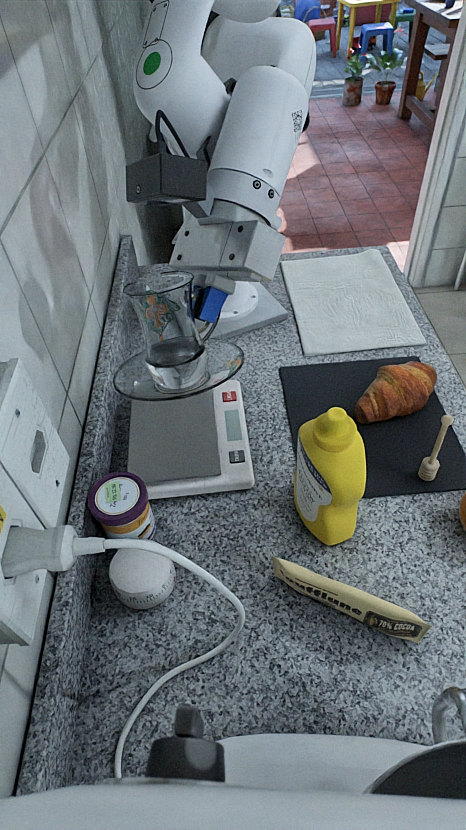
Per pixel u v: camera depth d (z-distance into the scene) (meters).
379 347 0.792
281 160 0.456
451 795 0.345
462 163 1.957
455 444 0.653
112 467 0.666
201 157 0.502
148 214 1.375
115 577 0.517
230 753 0.412
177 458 0.629
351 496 0.479
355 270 0.948
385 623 0.473
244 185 0.445
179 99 0.446
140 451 0.640
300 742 0.416
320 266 0.963
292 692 0.470
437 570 0.542
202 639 0.508
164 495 0.615
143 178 0.417
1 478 0.315
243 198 0.447
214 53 0.629
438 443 0.572
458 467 0.628
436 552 0.556
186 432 0.657
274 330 0.843
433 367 0.758
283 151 0.455
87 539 0.320
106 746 0.449
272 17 0.610
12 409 0.339
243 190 0.446
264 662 0.489
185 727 0.194
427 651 0.486
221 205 0.452
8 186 0.461
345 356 0.787
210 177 0.460
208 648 0.502
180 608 0.531
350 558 0.558
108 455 0.659
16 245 0.469
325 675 0.478
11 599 0.315
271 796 0.152
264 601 0.531
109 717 0.465
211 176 0.459
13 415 0.340
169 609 0.531
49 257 0.556
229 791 0.155
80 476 0.572
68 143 0.664
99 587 0.553
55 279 0.571
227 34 0.617
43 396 0.507
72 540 0.318
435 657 0.482
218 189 0.450
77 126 0.716
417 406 0.678
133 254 0.968
